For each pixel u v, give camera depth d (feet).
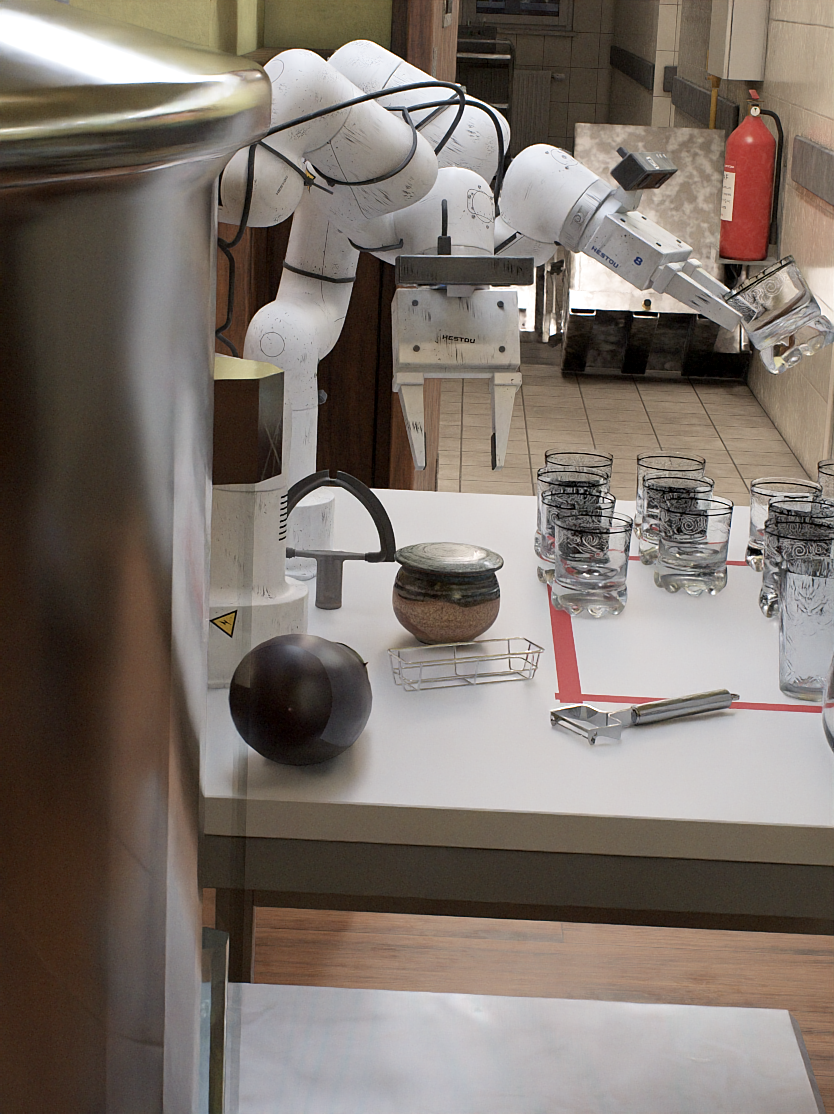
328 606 7.683
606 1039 3.307
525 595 7.974
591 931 11.140
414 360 7.034
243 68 0.648
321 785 6.026
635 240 7.516
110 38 0.614
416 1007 3.384
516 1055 3.246
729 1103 3.133
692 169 26.156
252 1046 3.239
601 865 5.969
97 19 0.664
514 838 5.923
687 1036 3.328
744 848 5.911
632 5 48.989
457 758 6.280
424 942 10.930
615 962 10.799
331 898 9.768
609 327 26.562
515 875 5.982
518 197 7.709
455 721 6.591
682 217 25.965
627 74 48.466
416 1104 3.093
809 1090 3.180
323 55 13.527
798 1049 3.302
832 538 7.696
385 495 9.412
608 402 25.249
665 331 26.590
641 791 6.085
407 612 7.260
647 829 5.907
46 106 0.503
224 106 0.591
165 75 0.574
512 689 6.912
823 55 22.178
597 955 10.868
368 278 13.941
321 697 5.914
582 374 26.982
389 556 7.667
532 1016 3.371
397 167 6.839
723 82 30.778
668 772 6.241
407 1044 3.265
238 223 6.659
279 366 7.982
